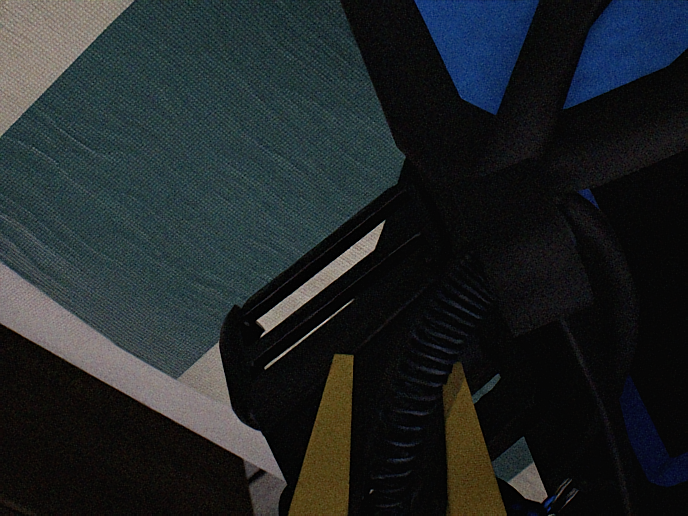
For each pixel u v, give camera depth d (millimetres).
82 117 493
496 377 593
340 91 507
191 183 515
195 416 586
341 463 208
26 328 551
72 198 510
